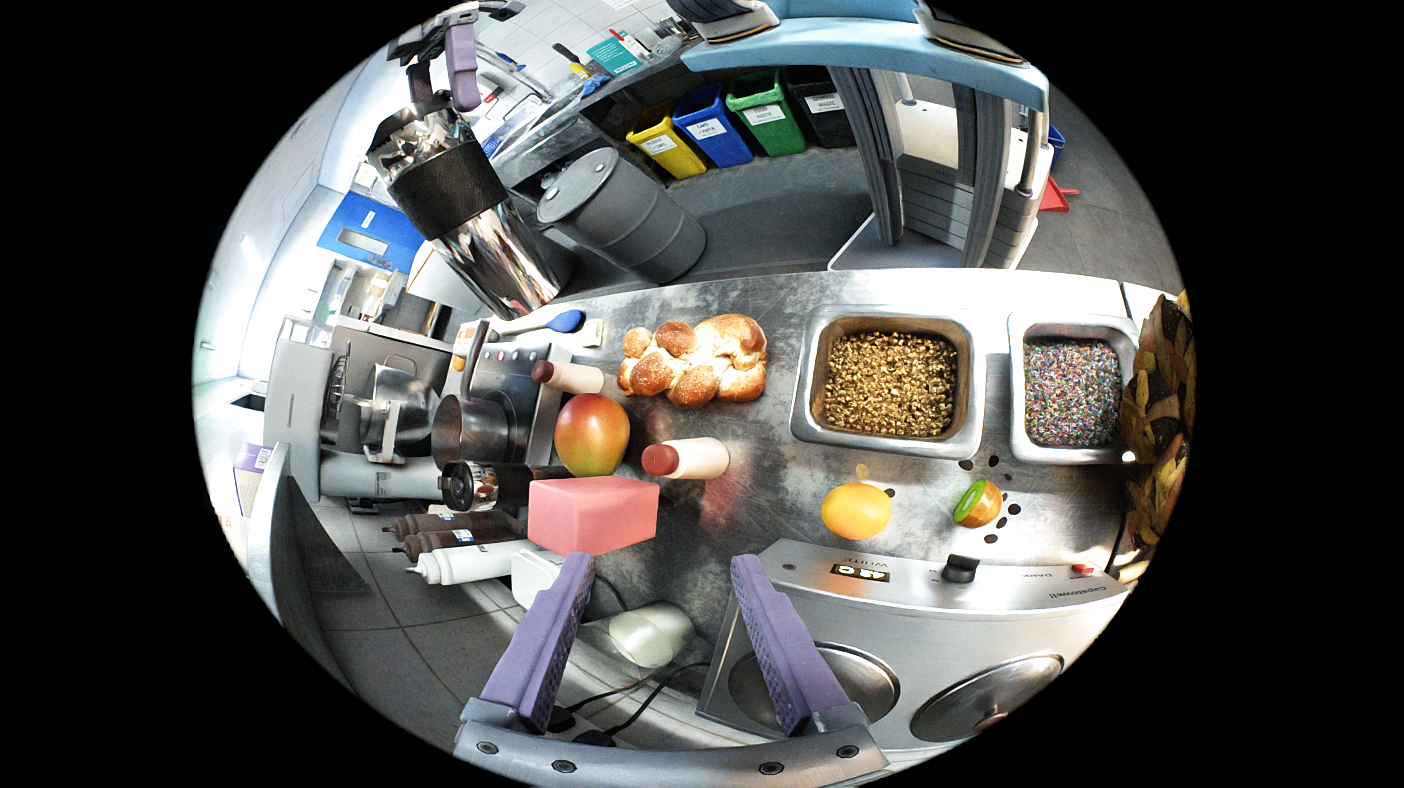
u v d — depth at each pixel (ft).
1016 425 0.700
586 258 7.312
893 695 0.450
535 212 7.850
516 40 3.107
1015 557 0.714
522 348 1.966
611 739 0.585
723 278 5.223
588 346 1.899
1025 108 2.066
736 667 0.695
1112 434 0.570
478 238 0.644
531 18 2.501
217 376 2.952
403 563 1.579
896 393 1.006
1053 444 0.702
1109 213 1.977
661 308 1.729
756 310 1.449
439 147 0.452
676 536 1.387
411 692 0.505
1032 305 0.862
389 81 2.938
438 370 3.309
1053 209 2.607
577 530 0.910
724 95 4.286
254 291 4.840
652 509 1.220
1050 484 0.721
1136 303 0.560
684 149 5.396
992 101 0.782
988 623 0.436
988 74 0.376
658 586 1.366
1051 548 0.643
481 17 1.965
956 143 1.822
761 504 1.242
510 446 1.813
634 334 1.508
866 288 1.220
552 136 4.608
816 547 1.020
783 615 0.301
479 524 2.010
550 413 1.846
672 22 2.860
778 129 4.481
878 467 1.064
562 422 1.443
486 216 0.626
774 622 0.288
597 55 3.176
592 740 0.555
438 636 1.013
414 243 10.623
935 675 0.438
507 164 5.632
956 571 0.658
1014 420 0.706
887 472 1.043
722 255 5.337
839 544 1.057
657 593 1.359
